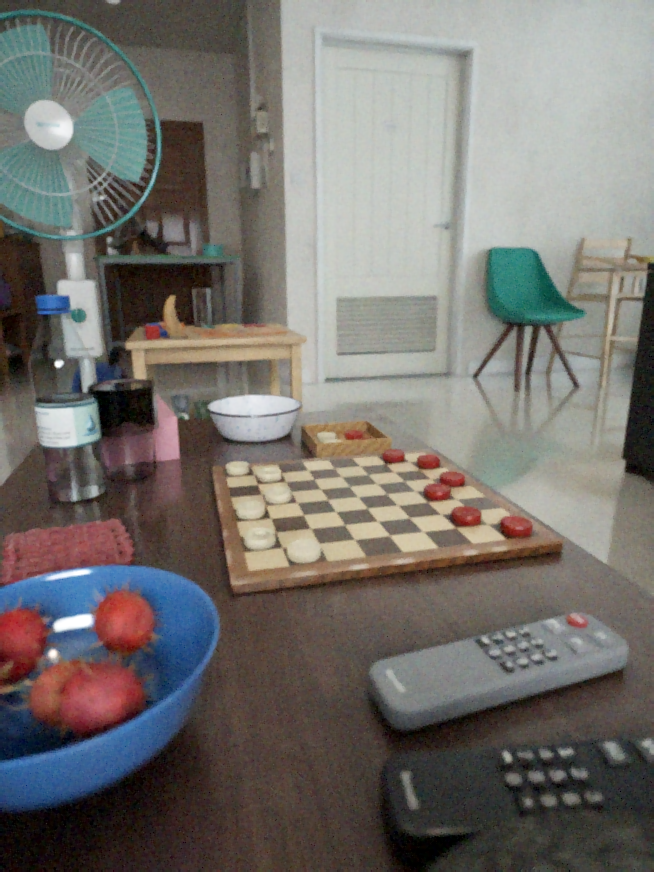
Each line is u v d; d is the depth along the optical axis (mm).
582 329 4195
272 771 296
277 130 3570
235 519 573
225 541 527
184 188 5714
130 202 5623
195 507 635
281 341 1814
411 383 3800
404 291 3890
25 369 4492
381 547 512
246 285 5798
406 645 396
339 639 403
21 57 1157
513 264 3845
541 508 1754
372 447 815
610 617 426
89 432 639
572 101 3743
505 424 2742
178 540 556
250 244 5258
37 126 1153
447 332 4041
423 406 3130
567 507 1760
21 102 1189
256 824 267
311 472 709
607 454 2275
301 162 3447
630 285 4195
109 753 241
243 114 5098
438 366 4091
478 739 315
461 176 3731
